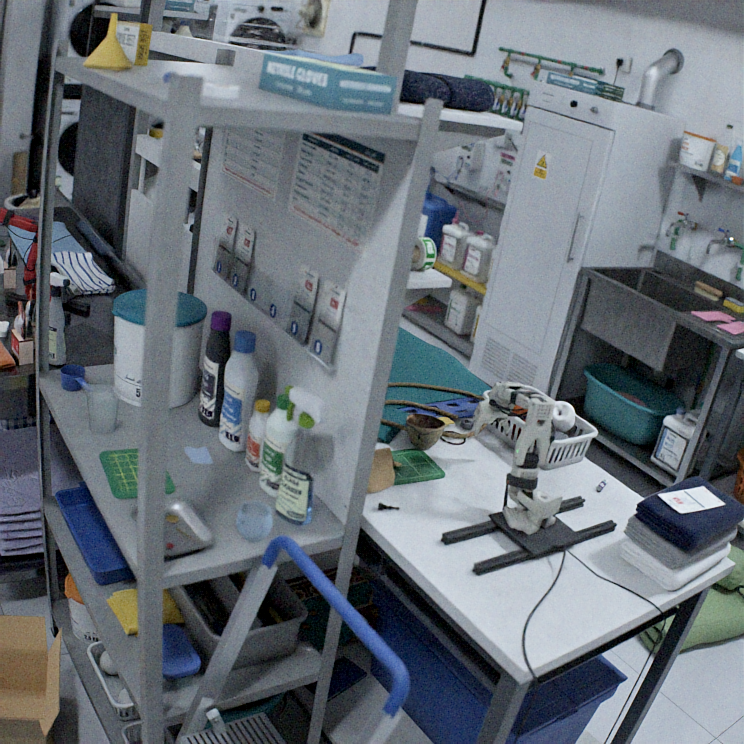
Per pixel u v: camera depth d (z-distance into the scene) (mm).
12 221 2147
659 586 1570
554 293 4051
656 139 3835
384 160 1346
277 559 1471
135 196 2607
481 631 1362
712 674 2629
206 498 1567
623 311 3729
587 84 3816
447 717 1862
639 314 3654
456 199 5477
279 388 1731
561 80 3886
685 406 3871
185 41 2176
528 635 1370
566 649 1349
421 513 1671
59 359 2002
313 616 2295
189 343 1827
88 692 1931
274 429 1565
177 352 1809
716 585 2931
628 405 3813
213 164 1904
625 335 3738
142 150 2522
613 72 4261
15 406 1965
